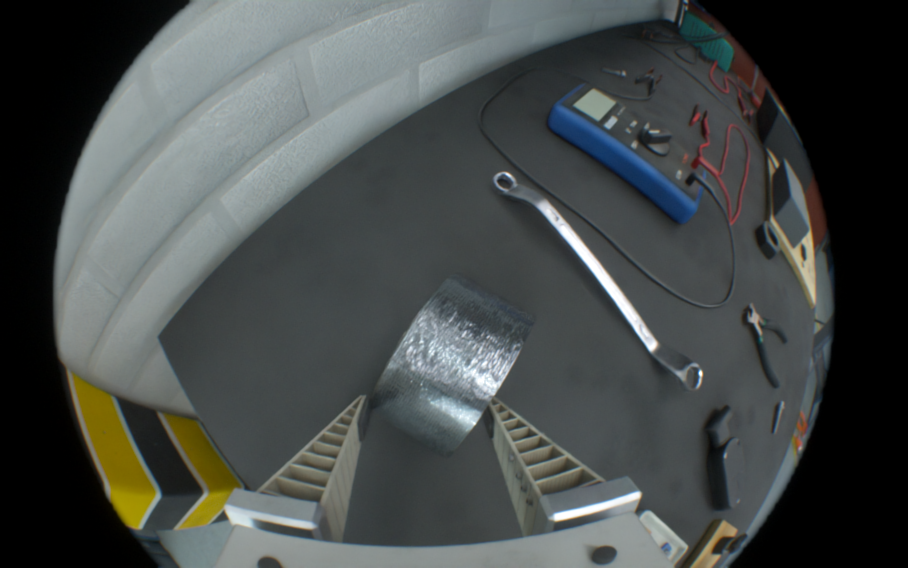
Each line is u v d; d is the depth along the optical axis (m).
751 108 0.512
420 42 0.300
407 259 0.287
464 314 0.173
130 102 0.110
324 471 0.108
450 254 0.289
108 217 0.156
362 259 0.286
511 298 0.277
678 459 0.229
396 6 0.238
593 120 0.306
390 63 0.298
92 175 0.112
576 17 0.447
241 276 0.278
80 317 0.157
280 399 0.243
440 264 0.286
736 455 0.200
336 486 0.105
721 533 0.175
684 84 0.450
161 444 0.269
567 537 0.068
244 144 0.242
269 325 0.263
